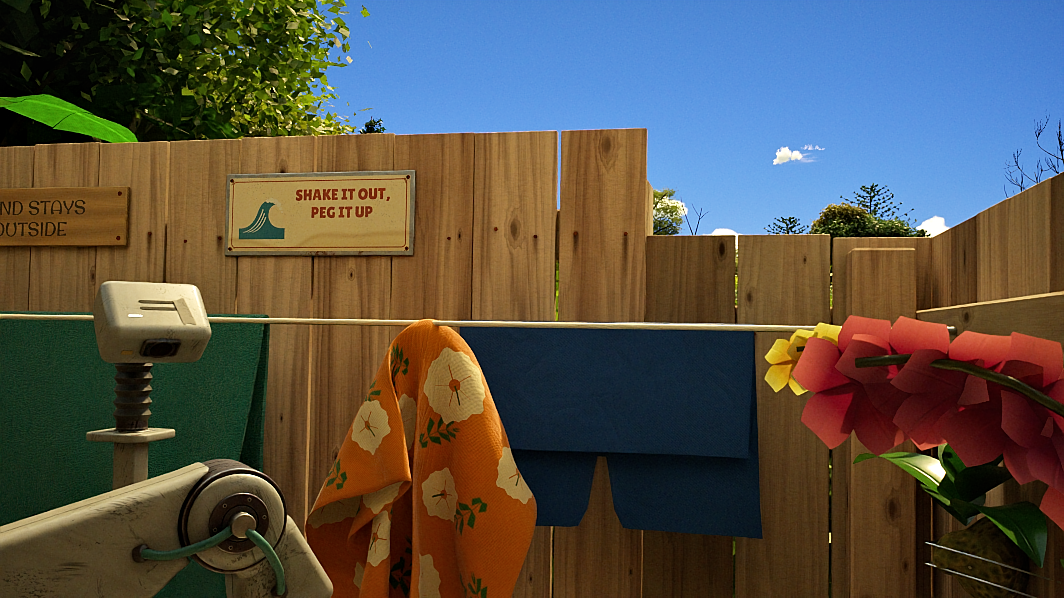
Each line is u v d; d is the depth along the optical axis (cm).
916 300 141.0
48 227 173.6
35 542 54.8
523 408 140.1
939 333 46.2
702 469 135.4
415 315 158.4
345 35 1123.4
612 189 151.9
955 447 46.4
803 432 143.7
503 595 114.8
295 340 163.1
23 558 54.4
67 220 172.8
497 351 141.5
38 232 174.1
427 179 158.9
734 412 133.0
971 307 101.1
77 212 172.4
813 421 48.4
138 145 171.7
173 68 1026.6
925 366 46.1
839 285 143.6
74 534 55.9
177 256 168.9
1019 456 44.9
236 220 165.8
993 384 46.3
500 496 117.7
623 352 137.2
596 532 150.2
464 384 120.7
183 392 152.7
